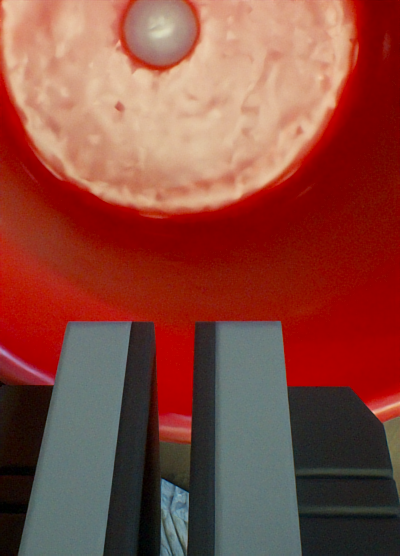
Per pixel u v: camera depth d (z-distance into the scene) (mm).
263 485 78
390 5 226
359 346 167
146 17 231
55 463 81
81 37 233
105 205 237
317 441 89
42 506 77
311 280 195
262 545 73
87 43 233
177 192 238
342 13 236
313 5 235
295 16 235
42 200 221
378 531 80
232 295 198
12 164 222
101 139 236
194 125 236
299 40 236
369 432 89
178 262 218
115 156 237
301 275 199
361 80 235
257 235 226
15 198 207
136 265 211
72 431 84
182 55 234
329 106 238
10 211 198
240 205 239
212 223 237
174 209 238
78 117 235
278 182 239
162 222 237
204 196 239
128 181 237
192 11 233
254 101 236
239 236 228
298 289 193
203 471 80
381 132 221
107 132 236
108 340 95
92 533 75
